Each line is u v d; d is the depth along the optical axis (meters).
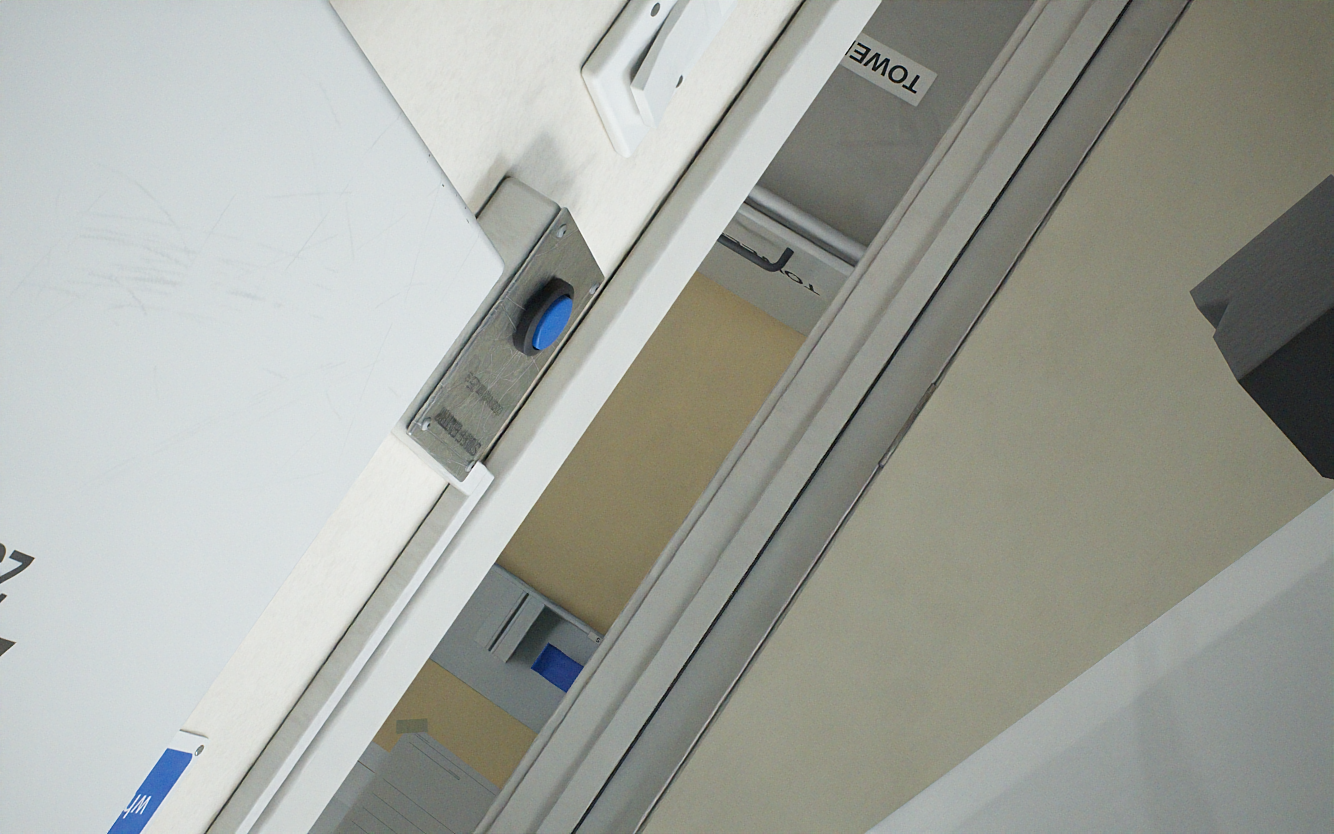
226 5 0.372
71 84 0.344
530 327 0.782
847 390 1.945
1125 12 2.017
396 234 0.489
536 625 2.710
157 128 0.374
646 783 1.889
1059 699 0.061
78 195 0.364
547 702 2.680
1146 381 1.880
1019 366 1.893
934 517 1.869
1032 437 1.877
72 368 0.395
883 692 1.838
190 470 0.463
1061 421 1.878
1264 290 0.096
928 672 1.838
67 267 0.374
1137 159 1.927
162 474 0.452
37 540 0.420
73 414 0.405
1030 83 2.013
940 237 1.972
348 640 0.896
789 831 1.818
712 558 1.936
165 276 0.406
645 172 0.908
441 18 0.657
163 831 0.840
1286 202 1.906
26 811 0.488
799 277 2.435
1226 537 1.843
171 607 0.495
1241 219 1.906
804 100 1.005
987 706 1.828
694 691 1.905
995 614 1.845
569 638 2.698
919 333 1.963
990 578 1.852
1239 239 1.902
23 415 0.389
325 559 0.830
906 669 1.841
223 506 0.489
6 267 0.357
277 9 0.388
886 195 2.345
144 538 0.462
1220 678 0.054
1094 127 1.990
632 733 1.890
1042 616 1.841
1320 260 0.093
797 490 1.927
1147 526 1.851
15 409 0.385
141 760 0.531
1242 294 0.098
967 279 1.969
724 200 0.981
